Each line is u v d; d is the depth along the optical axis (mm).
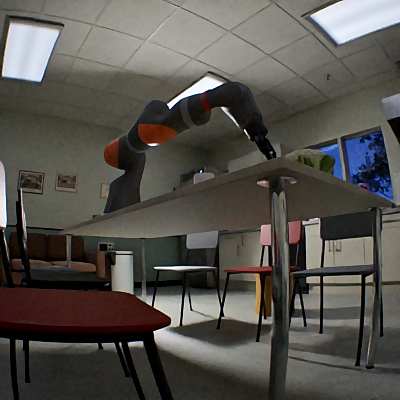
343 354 1191
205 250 4568
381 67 2779
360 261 2803
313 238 3333
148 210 1017
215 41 2678
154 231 1928
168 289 4496
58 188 4002
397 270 2428
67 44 2441
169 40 2641
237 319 2291
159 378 433
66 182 4097
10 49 2205
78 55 2679
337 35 2368
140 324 427
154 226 1589
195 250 4770
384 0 1648
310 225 3385
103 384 957
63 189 4053
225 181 655
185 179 5182
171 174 5388
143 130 1187
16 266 2764
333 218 1659
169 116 1128
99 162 4513
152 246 4936
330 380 927
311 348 1377
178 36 2584
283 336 555
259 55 2917
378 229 1034
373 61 2699
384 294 2556
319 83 3403
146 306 580
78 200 4210
